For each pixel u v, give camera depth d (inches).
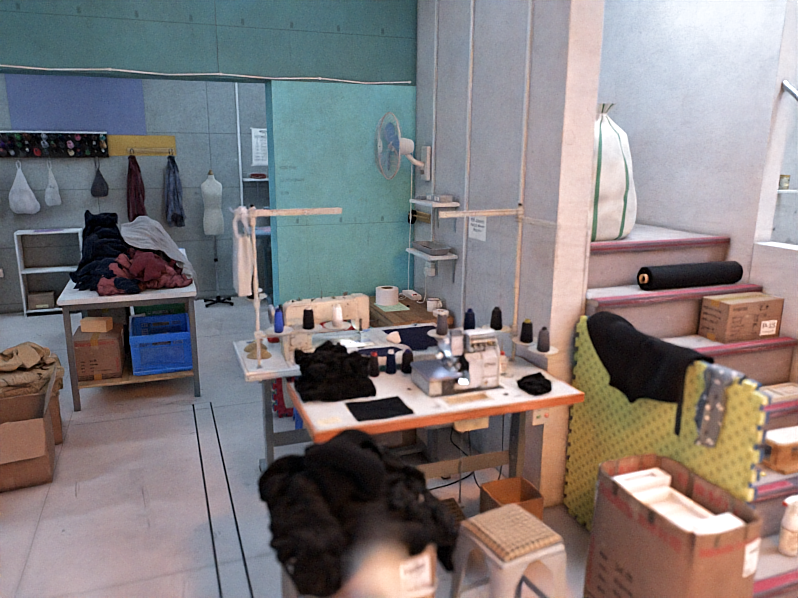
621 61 164.97
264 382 127.61
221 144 289.47
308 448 86.52
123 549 114.92
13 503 129.39
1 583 105.83
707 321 124.56
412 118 172.36
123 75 149.62
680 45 146.32
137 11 144.70
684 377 95.82
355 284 177.32
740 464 87.47
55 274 277.93
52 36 140.20
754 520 83.29
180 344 182.37
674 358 94.90
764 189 129.86
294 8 155.98
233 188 295.52
